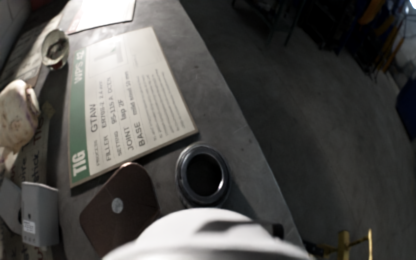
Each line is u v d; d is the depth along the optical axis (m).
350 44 3.424
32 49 0.277
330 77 2.211
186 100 0.303
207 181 0.241
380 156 1.692
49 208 0.135
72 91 0.253
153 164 0.235
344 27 2.253
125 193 0.165
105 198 0.155
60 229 0.152
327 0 2.181
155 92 0.293
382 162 1.644
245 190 0.247
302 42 2.515
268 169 0.272
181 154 0.252
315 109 1.676
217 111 0.306
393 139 2.161
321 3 2.365
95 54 0.310
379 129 2.064
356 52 3.329
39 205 0.116
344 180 1.299
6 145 0.128
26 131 0.157
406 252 0.966
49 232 0.125
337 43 2.566
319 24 2.788
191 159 0.232
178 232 0.054
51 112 0.223
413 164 2.156
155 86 0.300
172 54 0.357
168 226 0.060
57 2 0.425
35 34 0.308
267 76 1.716
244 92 1.507
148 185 0.177
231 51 1.782
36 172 0.169
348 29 2.226
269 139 1.316
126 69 0.306
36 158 0.179
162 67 0.327
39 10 0.389
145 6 0.451
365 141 1.719
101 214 0.146
